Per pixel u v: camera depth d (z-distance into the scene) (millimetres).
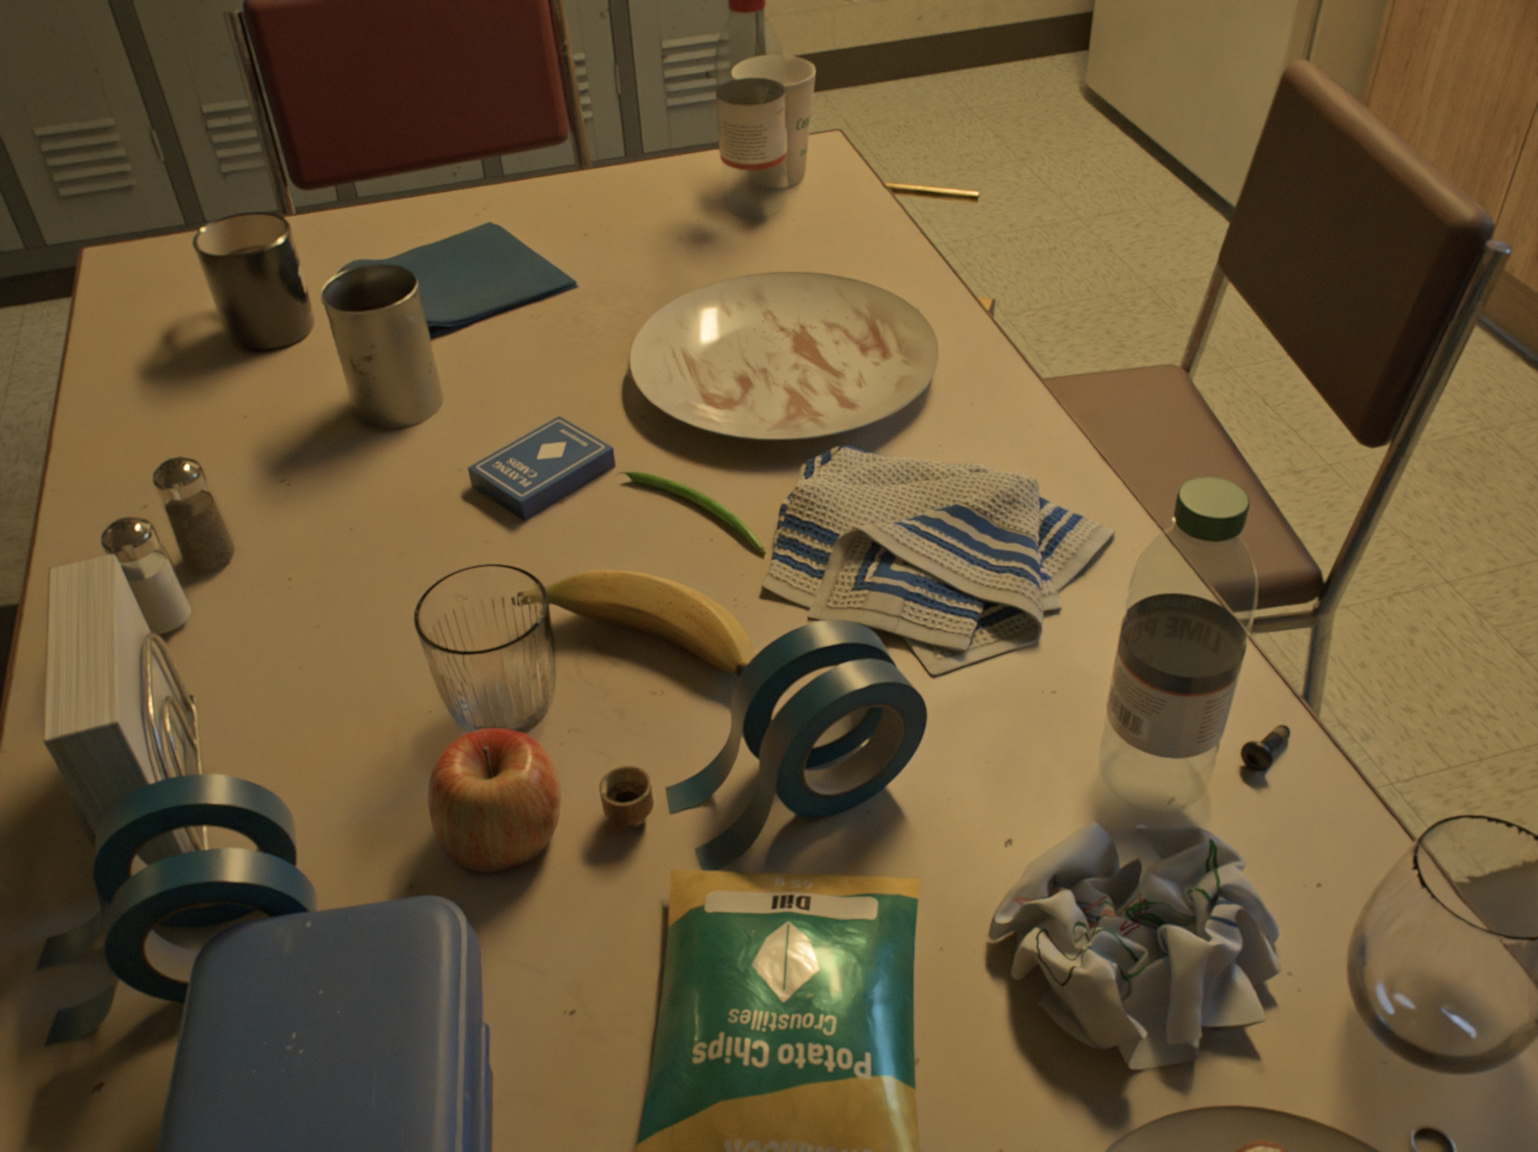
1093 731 868
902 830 815
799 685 906
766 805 793
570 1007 735
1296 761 844
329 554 1023
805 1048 666
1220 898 724
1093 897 753
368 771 864
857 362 1184
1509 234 2396
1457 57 2426
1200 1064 699
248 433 1144
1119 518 1023
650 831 821
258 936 687
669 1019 700
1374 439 1291
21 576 2178
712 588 981
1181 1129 658
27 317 2781
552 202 1440
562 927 773
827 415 1120
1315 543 2131
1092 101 3391
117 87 2603
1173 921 750
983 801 829
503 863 785
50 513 1072
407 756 872
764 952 706
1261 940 721
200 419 1162
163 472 961
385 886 798
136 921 687
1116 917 734
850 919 731
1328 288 1342
